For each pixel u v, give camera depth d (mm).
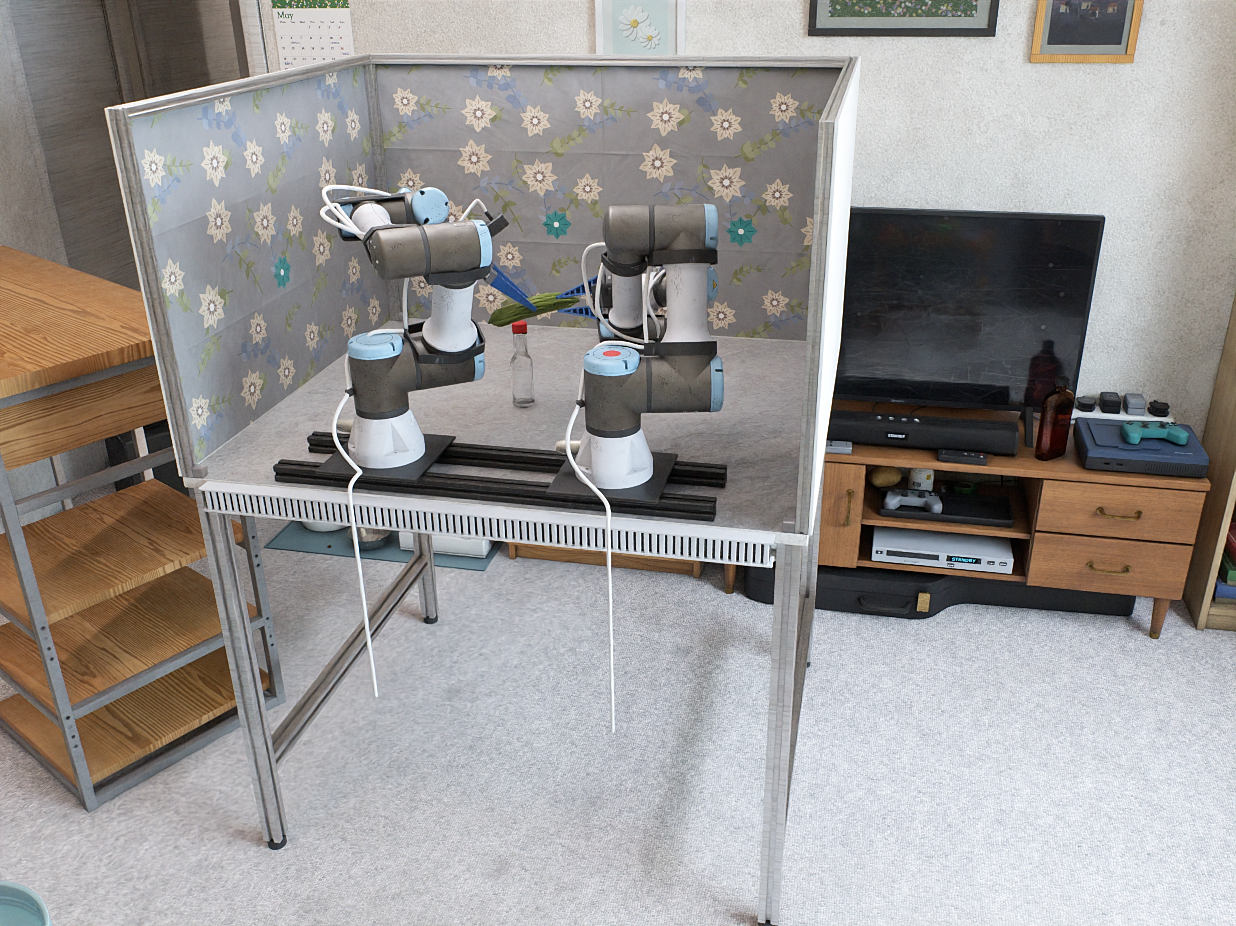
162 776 2493
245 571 3310
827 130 1454
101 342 2184
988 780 2445
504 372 2368
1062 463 2795
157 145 1783
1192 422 3053
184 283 1883
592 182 2475
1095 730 2594
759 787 2434
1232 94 2704
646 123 2395
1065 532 2815
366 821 2356
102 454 3932
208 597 2697
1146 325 2973
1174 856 2235
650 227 1705
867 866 2222
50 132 3932
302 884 2200
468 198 2554
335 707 2711
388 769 2504
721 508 1786
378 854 2270
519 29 3012
